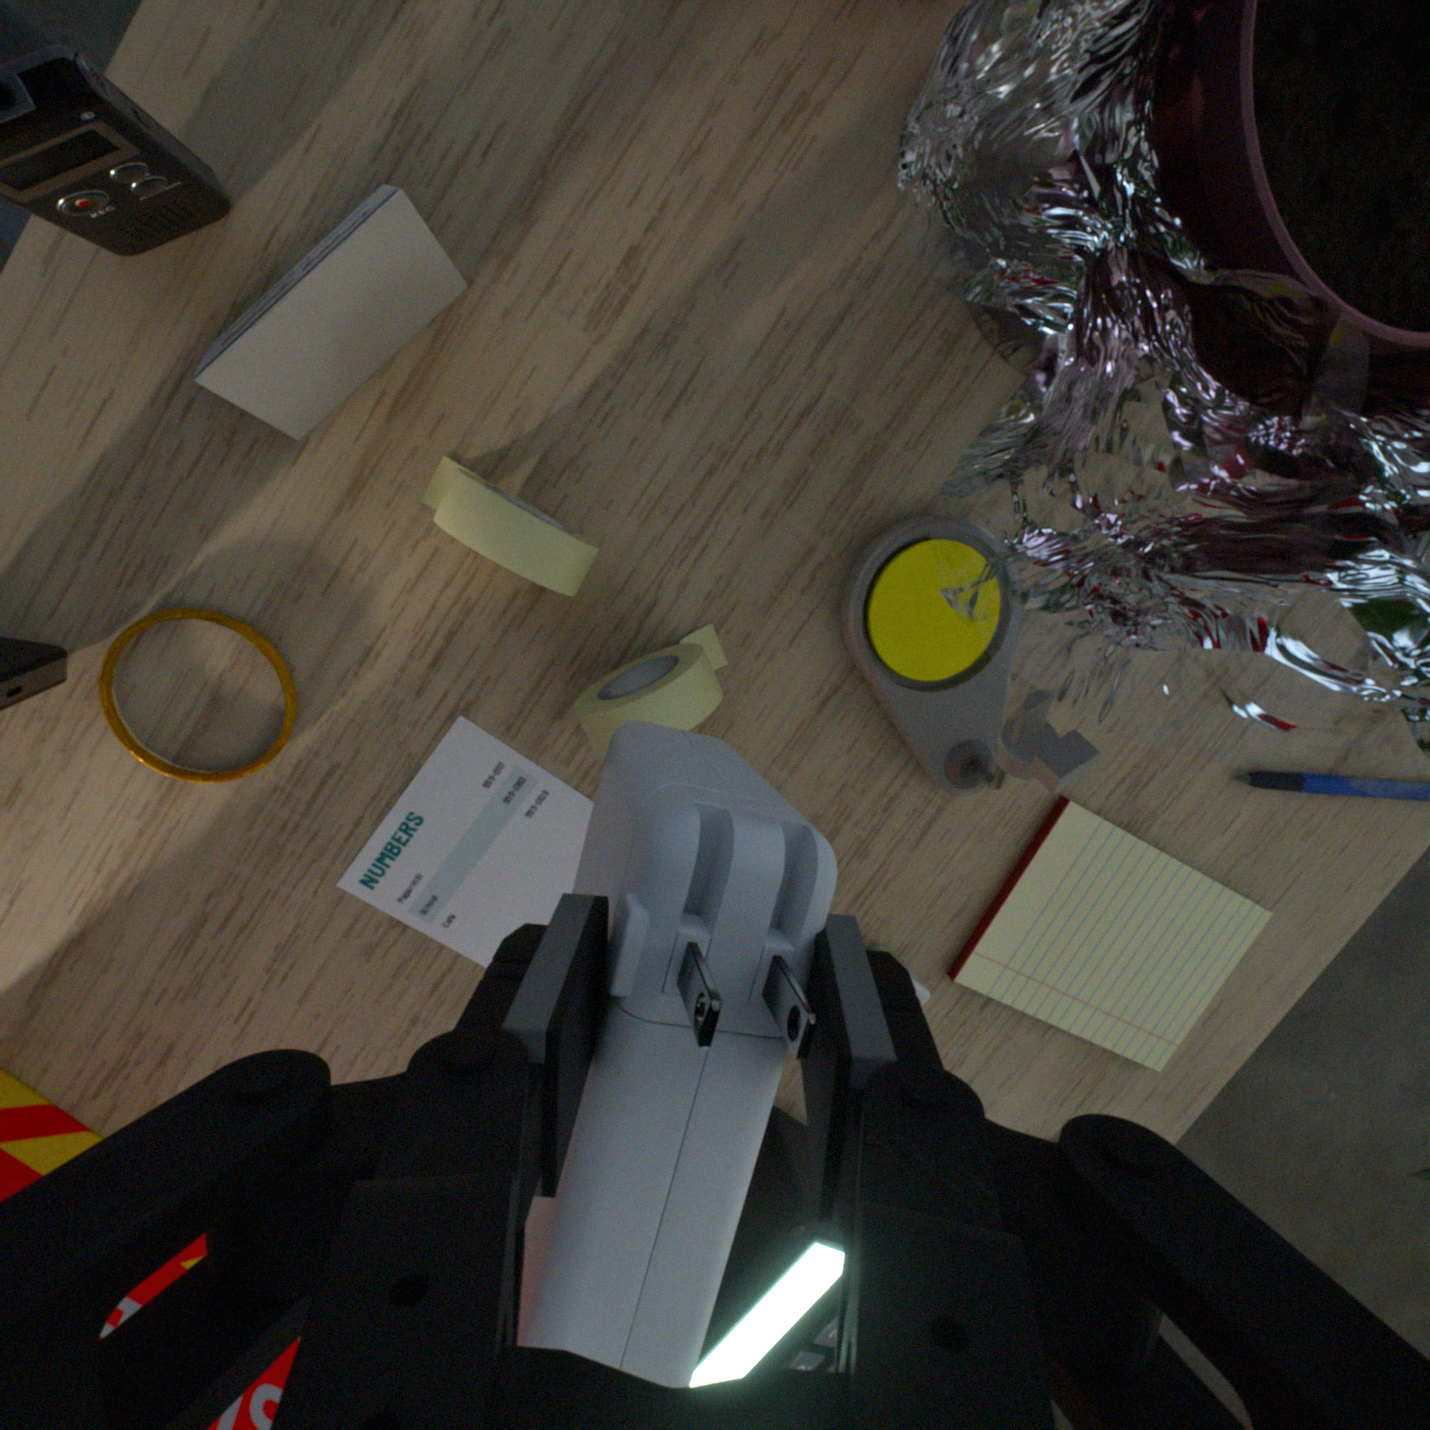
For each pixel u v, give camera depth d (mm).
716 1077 119
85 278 274
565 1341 122
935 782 376
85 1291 61
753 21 289
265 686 320
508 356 304
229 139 271
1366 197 215
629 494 325
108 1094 354
